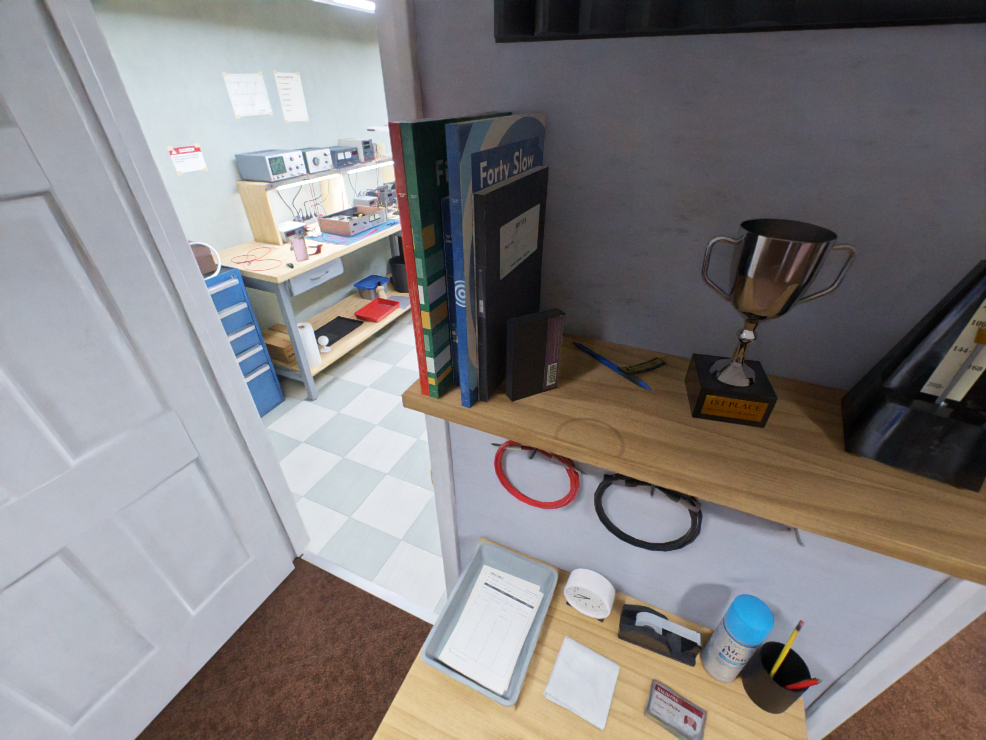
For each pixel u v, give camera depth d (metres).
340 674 1.507
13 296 0.864
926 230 0.441
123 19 1.993
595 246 0.592
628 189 0.538
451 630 0.882
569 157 0.547
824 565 0.707
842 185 0.450
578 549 0.960
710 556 0.804
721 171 0.488
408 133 0.372
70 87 0.893
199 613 1.451
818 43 0.405
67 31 0.862
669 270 0.568
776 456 0.451
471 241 0.421
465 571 0.945
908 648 0.704
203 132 2.420
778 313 0.425
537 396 0.540
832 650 0.798
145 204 1.054
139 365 1.107
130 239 1.016
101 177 0.941
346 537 1.968
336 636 1.612
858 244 0.470
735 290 0.437
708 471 0.434
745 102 0.448
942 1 0.342
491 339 0.495
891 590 0.679
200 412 1.279
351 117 3.383
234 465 1.432
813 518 0.389
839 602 0.734
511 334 0.481
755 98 0.444
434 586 1.773
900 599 0.681
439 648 0.852
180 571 1.351
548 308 0.674
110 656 1.218
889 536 0.371
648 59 0.463
